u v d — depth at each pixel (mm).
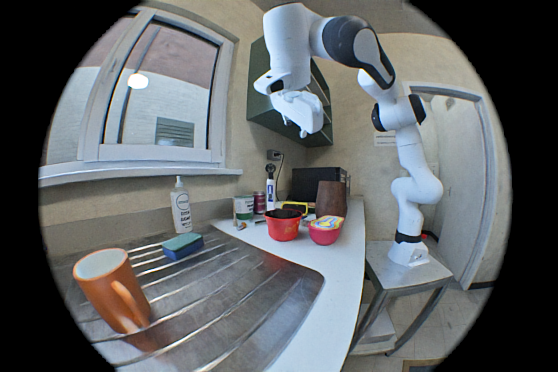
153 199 380
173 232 388
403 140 365
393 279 334
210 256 275
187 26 292
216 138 601
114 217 257
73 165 140
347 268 231
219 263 252
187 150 495
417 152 334
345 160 1181
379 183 1015
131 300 63
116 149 268
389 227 985
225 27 425
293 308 150
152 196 377
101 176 200
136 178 325
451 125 812
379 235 1046
